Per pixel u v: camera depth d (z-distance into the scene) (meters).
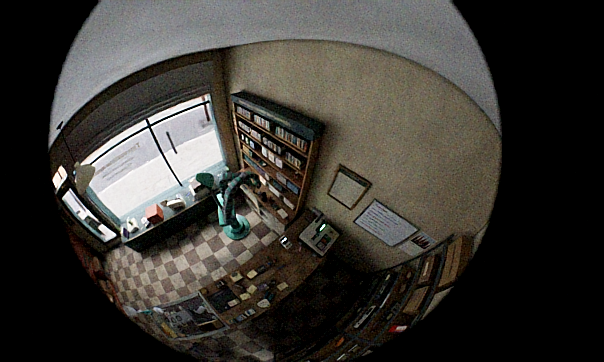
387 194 0.867
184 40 0.453
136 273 0.953
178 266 1.548
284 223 1.814
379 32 0.256
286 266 1.213
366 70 0.683
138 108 1.277
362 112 0.834
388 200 0.870
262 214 2.614
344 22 0.278
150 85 1.230
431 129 0.474
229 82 2.052
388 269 0.940
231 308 0.729
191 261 1.715
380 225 0.980
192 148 4.434
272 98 1.475
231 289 0.938
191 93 1.804
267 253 1.347
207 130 5.382
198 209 2.354
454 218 0.304
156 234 1.739
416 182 0.637
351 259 1.532
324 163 1.303
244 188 2.724
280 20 0.359
